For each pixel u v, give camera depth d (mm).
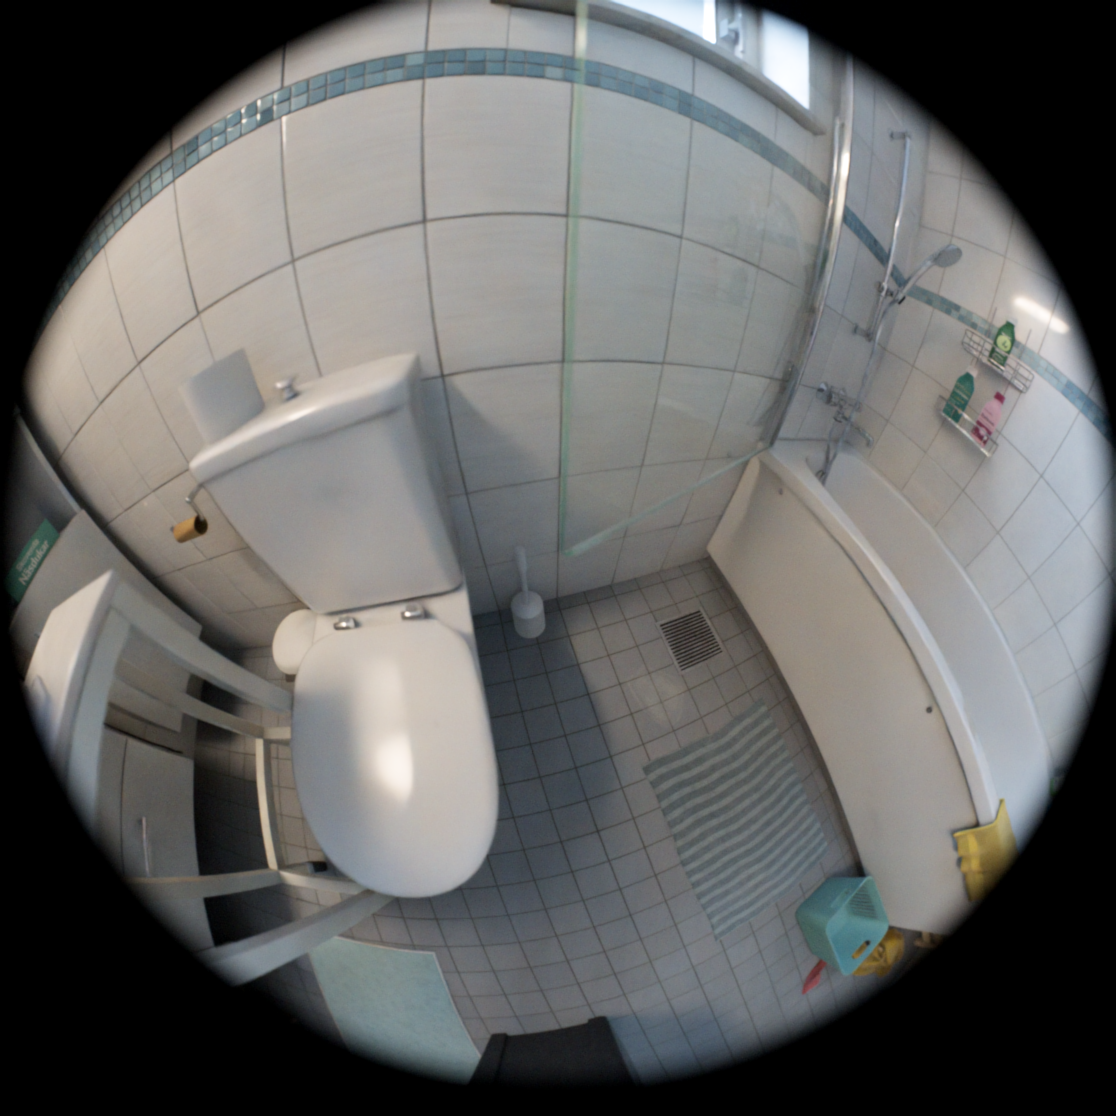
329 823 206
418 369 342
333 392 250
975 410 269
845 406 598
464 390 447
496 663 854
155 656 275
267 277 181
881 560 423
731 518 906
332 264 221
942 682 217
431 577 492
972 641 312
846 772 413
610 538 860
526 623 838
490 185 212
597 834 516
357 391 245
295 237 162
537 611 831
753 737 666
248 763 446
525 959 226
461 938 257
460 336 378
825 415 725
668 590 1050
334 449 276
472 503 627
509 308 367
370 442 289
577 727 731
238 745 472
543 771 641
